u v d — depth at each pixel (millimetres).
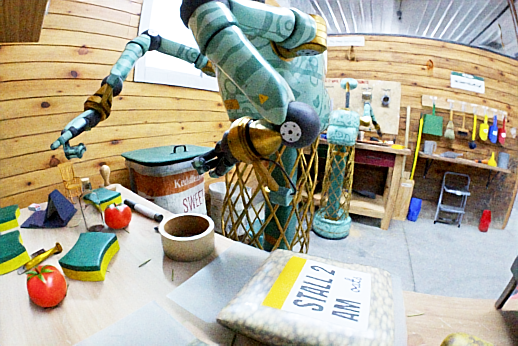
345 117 1548
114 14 767
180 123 1376
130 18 858
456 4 1811
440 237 1623
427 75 1803
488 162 1422
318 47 347
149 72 1062
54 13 483
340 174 1709
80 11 597
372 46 2074
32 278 112
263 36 307
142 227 340
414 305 169
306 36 323
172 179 925
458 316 126
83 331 114
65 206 311
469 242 1407
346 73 2325
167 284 216
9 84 406
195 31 208
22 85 468
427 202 2052
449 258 1265
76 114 752
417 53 1802
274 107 214
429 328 129
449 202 1886
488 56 1258
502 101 1280
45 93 584
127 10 823
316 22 326
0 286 94
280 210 668
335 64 2369
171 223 311
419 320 145
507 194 1375
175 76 1237
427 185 2031
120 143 1007
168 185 914
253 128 242
